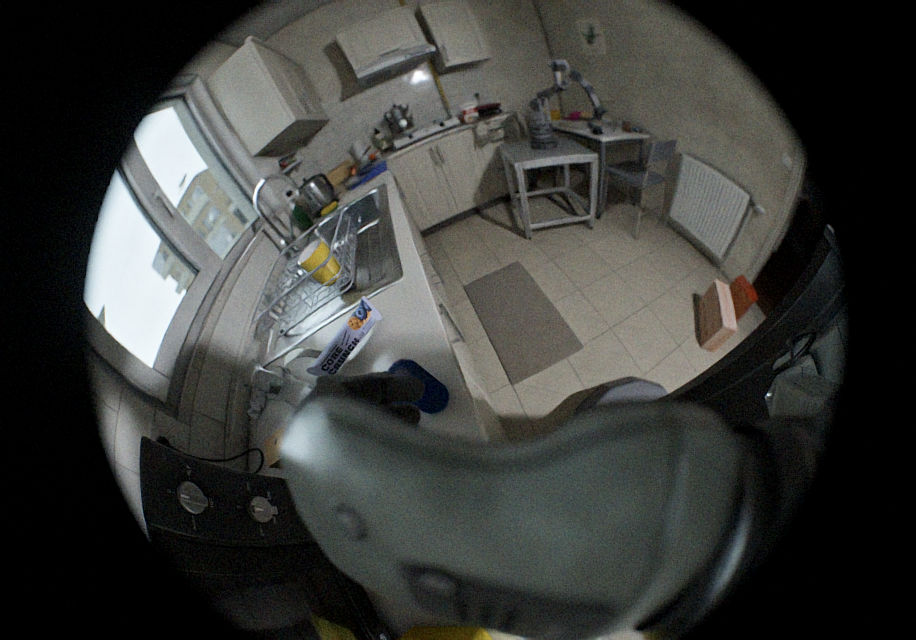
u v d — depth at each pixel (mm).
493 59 1128
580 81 712
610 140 1011
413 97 1321
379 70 827
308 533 145
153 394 133
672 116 671
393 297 418
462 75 1239
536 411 1052
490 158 1632
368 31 532
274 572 67
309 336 446
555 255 1542
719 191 665
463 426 260
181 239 282
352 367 359
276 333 514
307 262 408
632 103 899
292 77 533
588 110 1374
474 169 1684
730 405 239
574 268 1434
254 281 592
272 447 220
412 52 759
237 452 294
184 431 179
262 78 289
